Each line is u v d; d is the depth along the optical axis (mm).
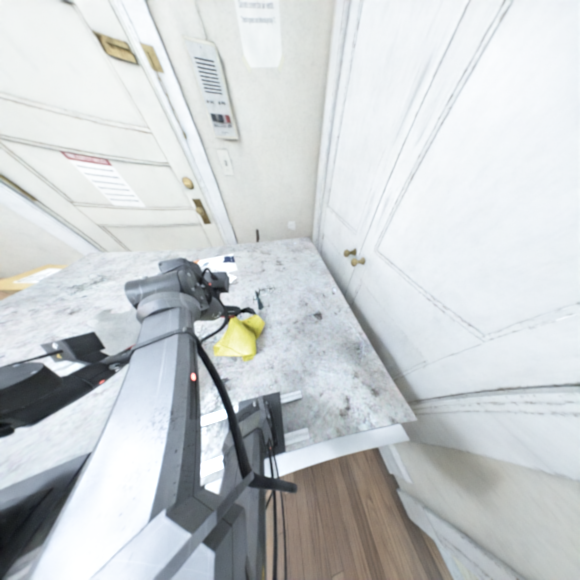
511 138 357
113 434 102
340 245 1020
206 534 77
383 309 720
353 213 836
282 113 986
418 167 501
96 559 79
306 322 665
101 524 83
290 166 1149
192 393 124
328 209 1113
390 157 579
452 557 828
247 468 119
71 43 836
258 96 934
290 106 977
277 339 612
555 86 328
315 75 939
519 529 484
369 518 856
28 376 299
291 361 553
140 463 92
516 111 355
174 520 81
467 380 464
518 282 358
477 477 524
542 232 332
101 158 1018
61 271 915
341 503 874
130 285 183
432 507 729
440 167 451
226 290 363
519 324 365
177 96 888
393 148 567
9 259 1325
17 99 906
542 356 352
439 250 467
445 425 537
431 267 493
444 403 519
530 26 355
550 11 342
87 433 459
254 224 1381
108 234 1265
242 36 842
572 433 344
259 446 242
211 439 425
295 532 832
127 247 1353
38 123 940
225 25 825
